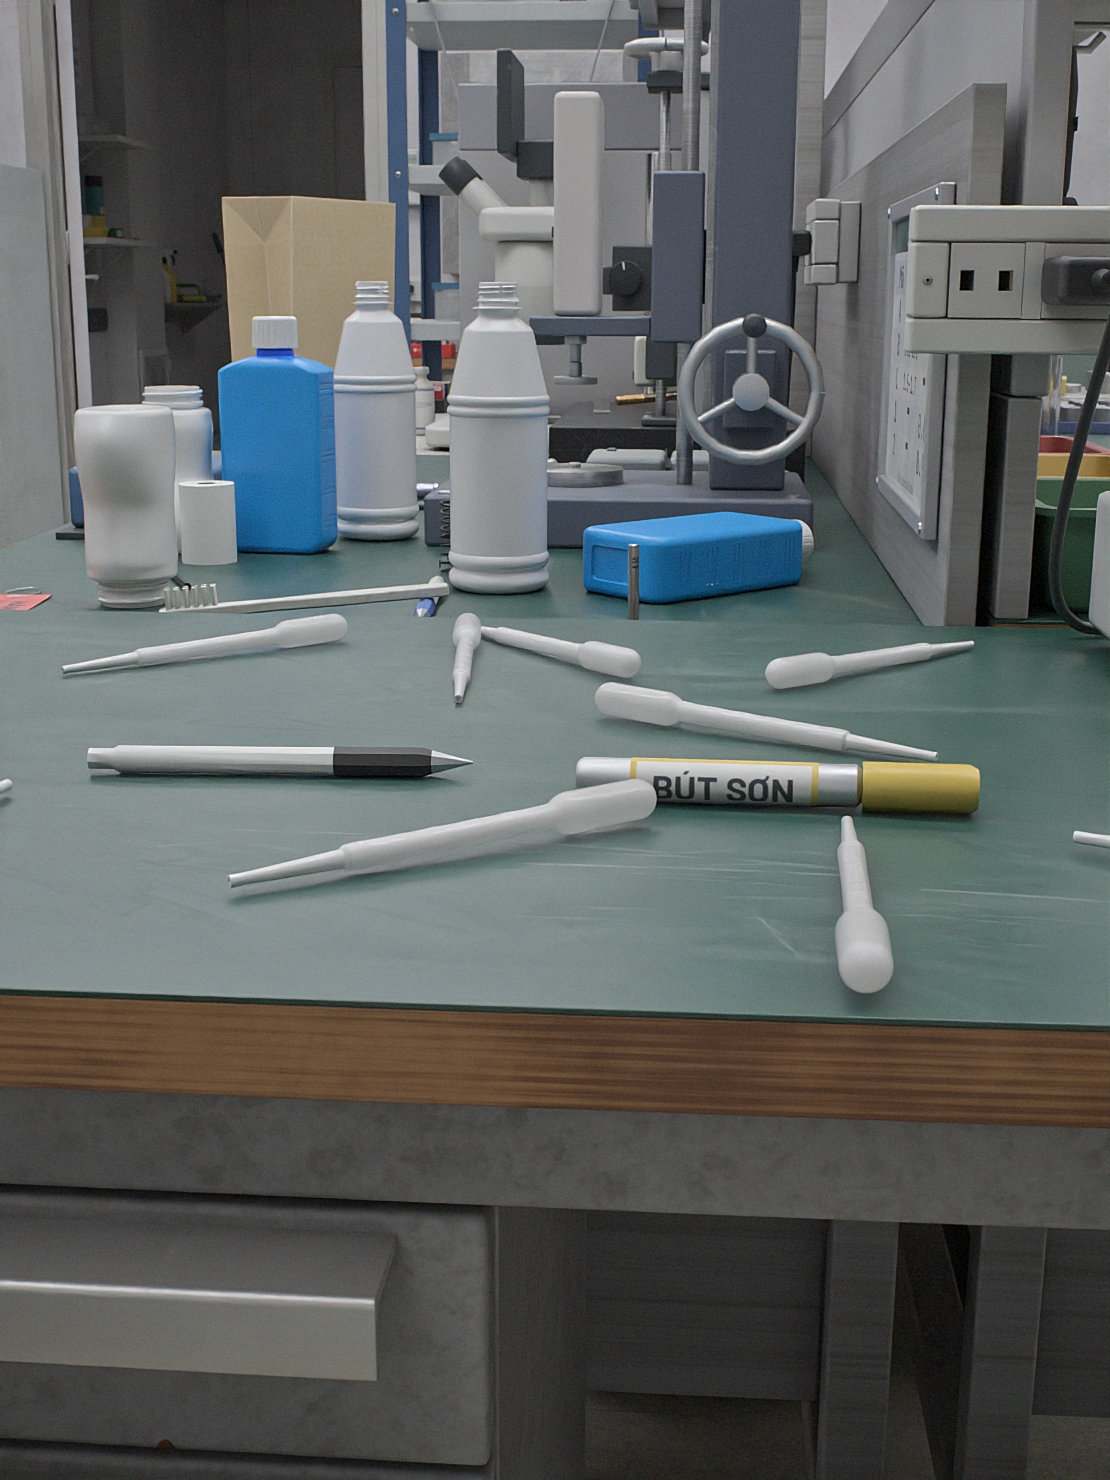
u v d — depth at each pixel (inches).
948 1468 47.24
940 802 23.67
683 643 35.51
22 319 201.46
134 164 277.17
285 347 51.48
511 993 17.81
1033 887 21.03
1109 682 32.12
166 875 21.34
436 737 27.98
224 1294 18.06
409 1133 18.79
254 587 46.85
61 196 209.24
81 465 42.43
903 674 32.72
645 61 115.11
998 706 30.22
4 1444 20.40
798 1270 45.07
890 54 62.58
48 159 206.28
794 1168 18.55
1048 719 29.32
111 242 253.73
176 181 316.17
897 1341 66.71
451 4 115.32
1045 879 21.31
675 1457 60.00
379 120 202.37
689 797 24.21
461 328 94.73
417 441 92.25
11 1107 19.09
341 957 18.75
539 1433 26.60
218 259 345.10
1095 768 26.30
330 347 69.65
